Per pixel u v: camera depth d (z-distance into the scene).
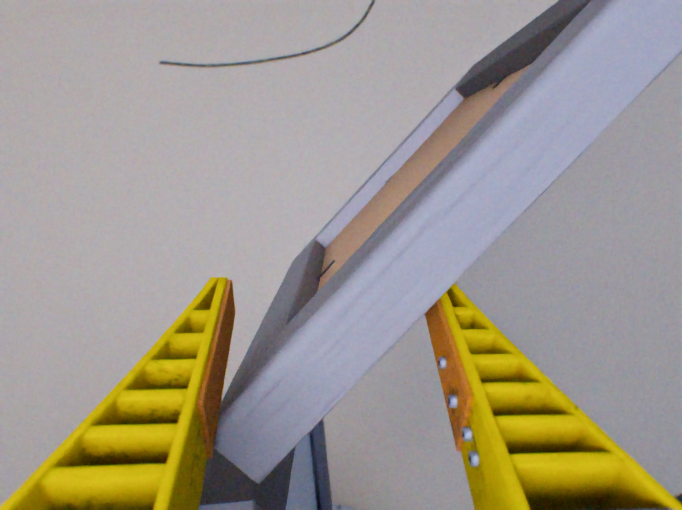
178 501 0.083
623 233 0.625
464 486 0.647
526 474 0.087
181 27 0.612
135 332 0.637
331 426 0.643
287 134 0.620
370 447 0.645
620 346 0.634
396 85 0.615
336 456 0.646
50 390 0.643
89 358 0.640
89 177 0.625
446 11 0.609
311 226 0.627
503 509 0.084
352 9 0.609
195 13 0.611
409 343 0.636
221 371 0.115
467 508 0.649
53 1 0.611
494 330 0.114
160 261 0.631
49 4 0.612
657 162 0.619
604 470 0.087
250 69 0.615
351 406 0.642
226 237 0.629
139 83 0.617
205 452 0.103
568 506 0.092
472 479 0.100
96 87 0.618
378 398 0.641
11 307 0.636
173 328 0.112
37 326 0.638
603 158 0.619
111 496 0.084
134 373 0.101
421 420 0.642
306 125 0.619
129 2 0.611
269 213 0.626
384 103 0.616
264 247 0.629
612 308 0.631
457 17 0.609
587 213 0.624
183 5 0.610
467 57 0.612
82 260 0.632
